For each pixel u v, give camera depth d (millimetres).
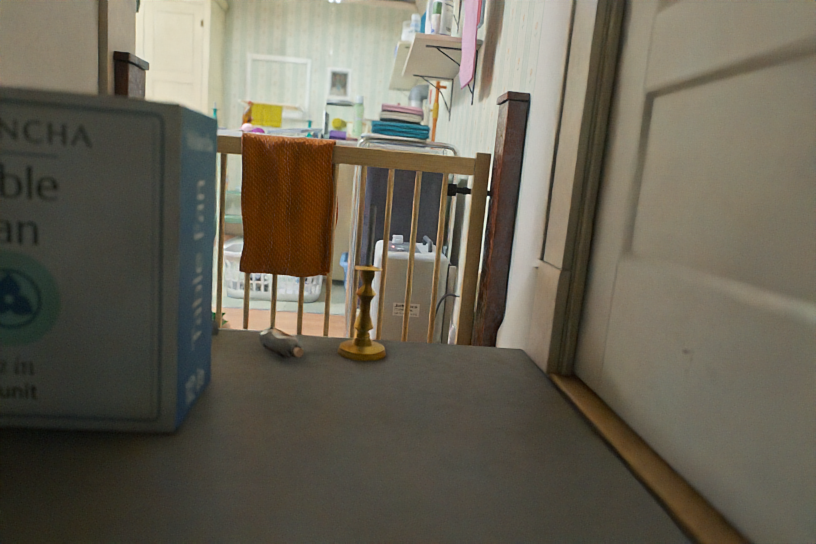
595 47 881
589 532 524
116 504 503
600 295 871
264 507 519
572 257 939
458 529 511
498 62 1632
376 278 1631
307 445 644
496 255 1332
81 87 1110
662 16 742
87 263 602
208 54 4856
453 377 914
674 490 603
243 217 1342
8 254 592
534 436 720
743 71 582
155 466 571
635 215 797
